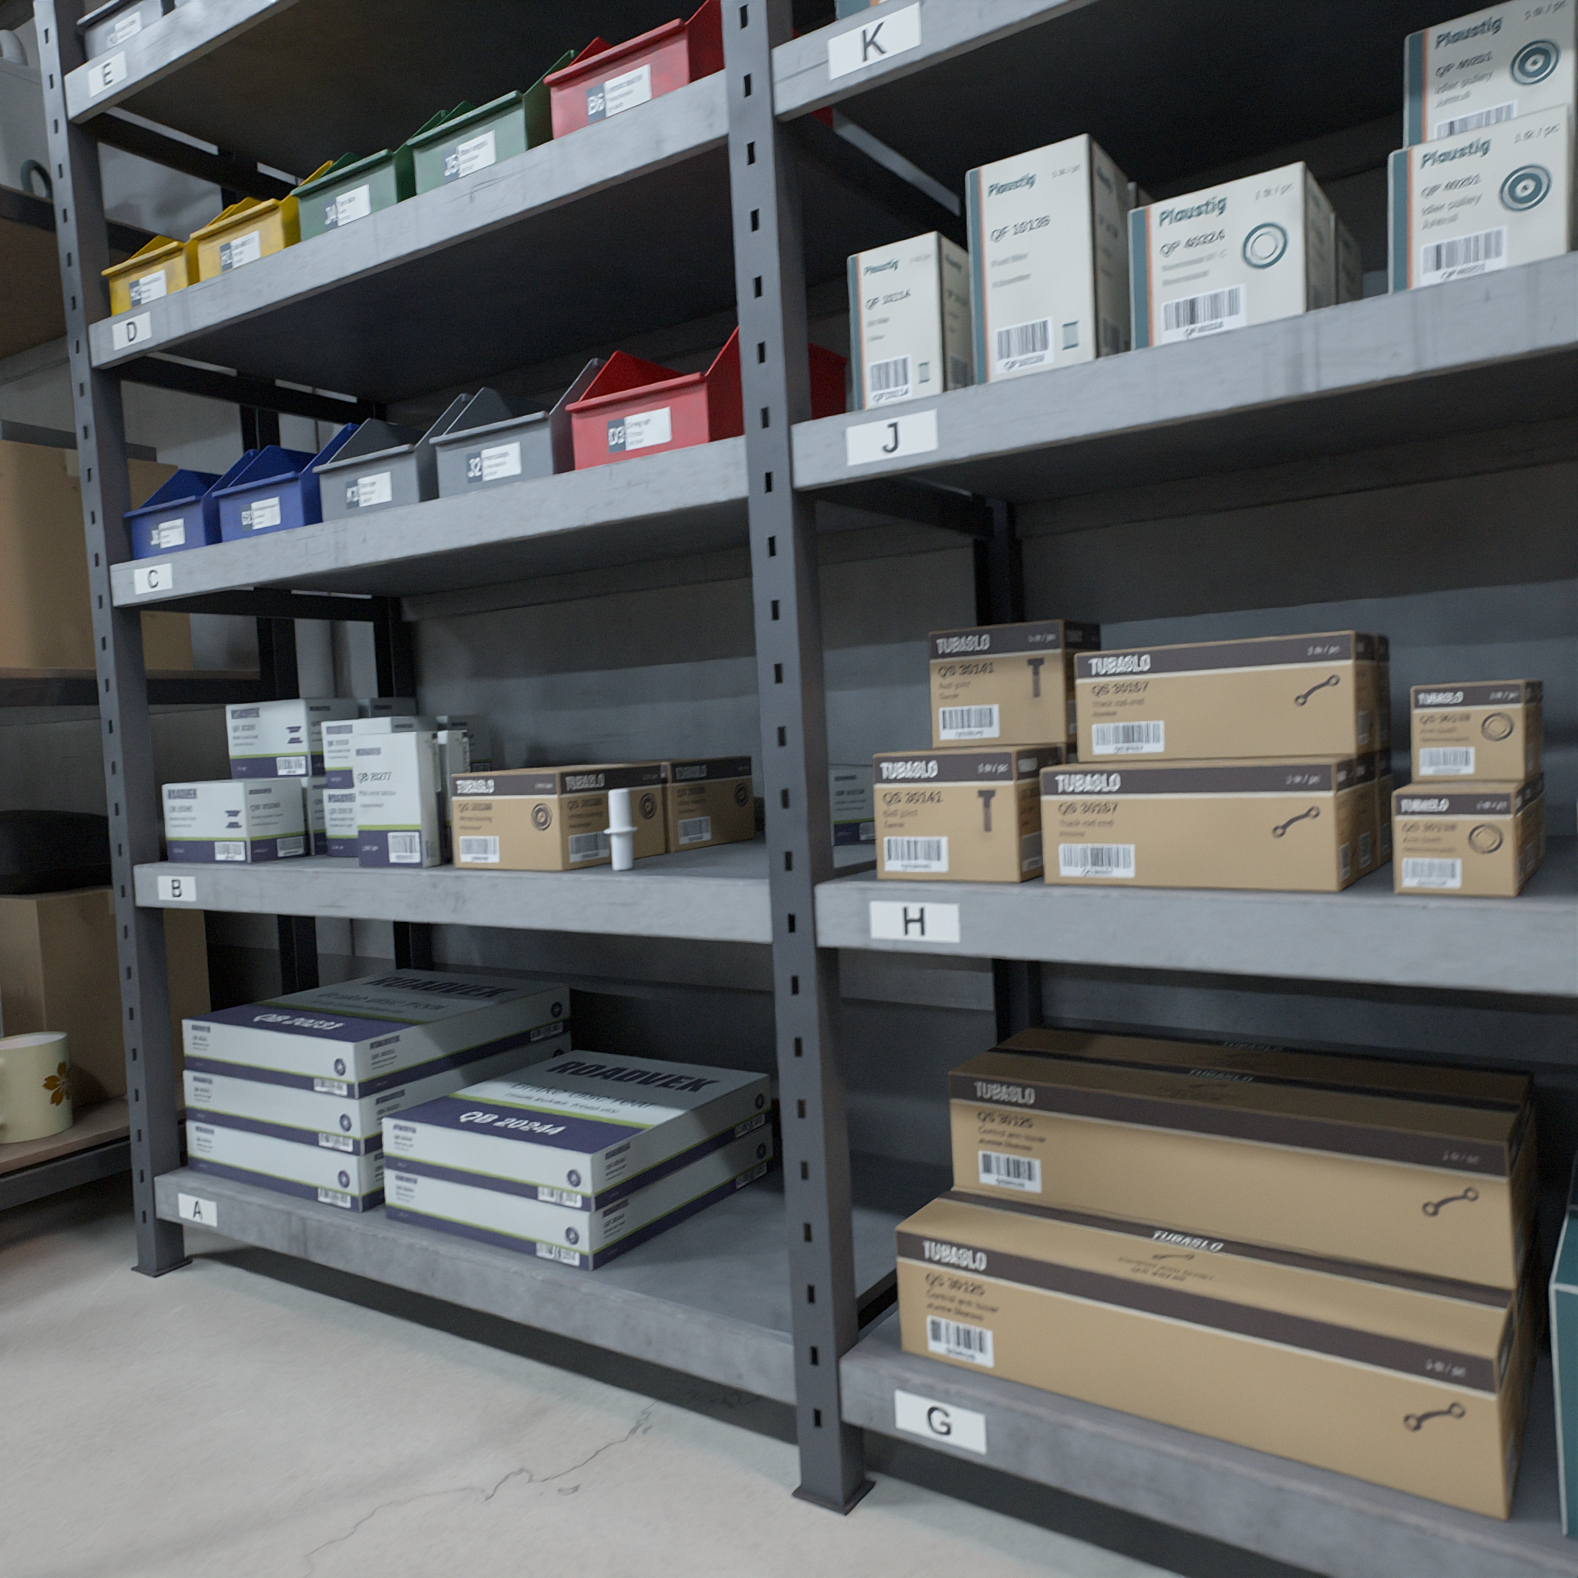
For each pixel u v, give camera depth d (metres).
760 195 0.995
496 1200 1.289
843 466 0.973
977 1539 0.989
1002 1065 1.120
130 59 1.447
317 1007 1.609
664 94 1.045
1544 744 1.115
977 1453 0.964
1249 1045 1.148
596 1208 1.220
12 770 2.600
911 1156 1.492
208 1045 1.558
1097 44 0.982
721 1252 1.247
